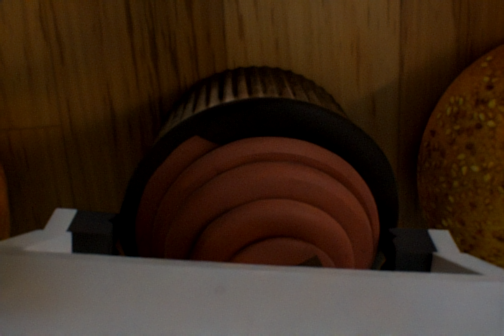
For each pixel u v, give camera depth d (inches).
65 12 8.80
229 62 9.14
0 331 5.29
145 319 5.57
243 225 7.44
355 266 8.00
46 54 8.99
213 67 9.16
